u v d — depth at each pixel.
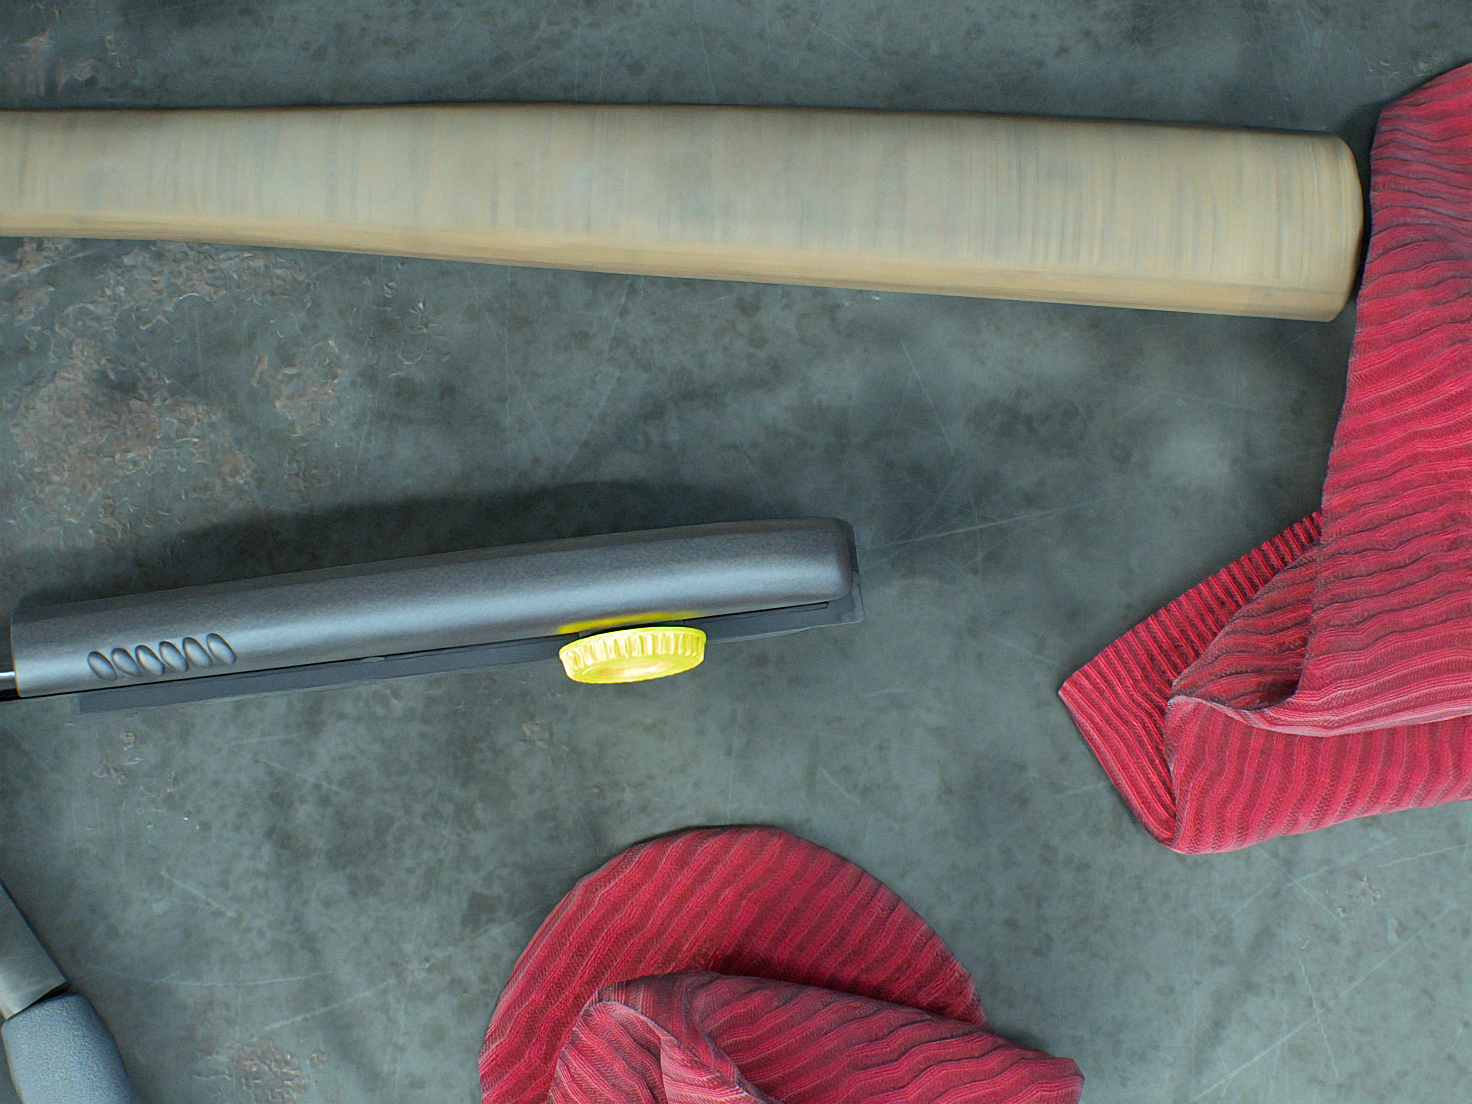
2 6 0.434
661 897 0.394
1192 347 0.426
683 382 0.421
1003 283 0.411
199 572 0.410
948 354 0.424
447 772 0.404
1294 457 0.422
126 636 0.368
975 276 0.411
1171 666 0.407
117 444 0.415
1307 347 0.427
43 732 0.403
